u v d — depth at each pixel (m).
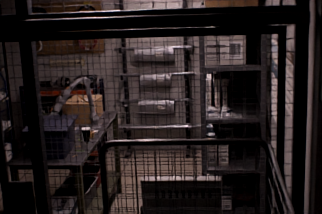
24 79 2.045
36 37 1.959
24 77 2.018
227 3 3.690
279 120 1.954
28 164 3.897
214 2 3.693
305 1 1.876
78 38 1.946
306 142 2.141
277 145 1.979
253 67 3.431
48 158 3.990
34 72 2.041
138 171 6.201
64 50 6.688
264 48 3.389
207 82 3.841
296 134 2.002
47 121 4.146
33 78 2.041
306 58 1.927
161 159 6.587
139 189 5.660
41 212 2.183
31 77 2.014
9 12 6.677
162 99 6.649
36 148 2.113
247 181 4.398
